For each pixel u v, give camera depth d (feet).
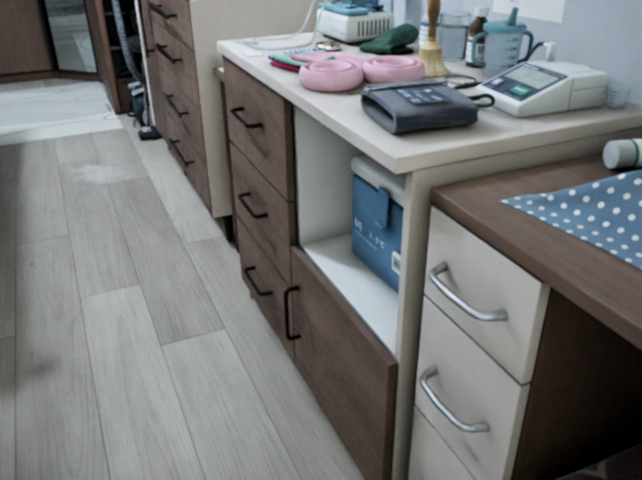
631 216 2.298
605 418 2.826
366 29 4.853
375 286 3.979
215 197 6.963
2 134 11.096
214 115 6.529
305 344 4.654
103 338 5.790
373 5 4.905
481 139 2.890
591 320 2.417
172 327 5.931
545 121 3.120
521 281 2.286
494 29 3.751
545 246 2.243
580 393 2.632
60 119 11.849
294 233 4.475
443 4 4.905
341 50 4.717
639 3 3.301
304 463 4.462
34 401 5.053
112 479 4.352
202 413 4.916
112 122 11.641
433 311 2.948
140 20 9.183
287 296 4.496
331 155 4.268
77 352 5.610
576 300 2.026
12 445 4.638
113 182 9.107
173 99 7.953
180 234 7.624
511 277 2.336
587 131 3.110
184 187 8.908
